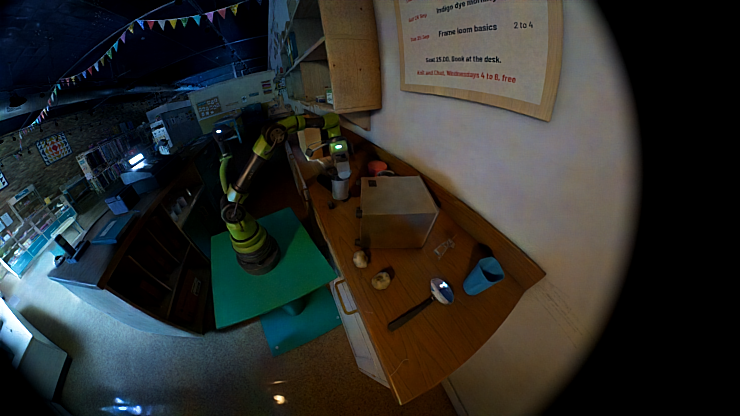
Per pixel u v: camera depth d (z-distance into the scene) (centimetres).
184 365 54.9
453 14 21.8
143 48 309.7
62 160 307.5
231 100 700.1
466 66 26.1
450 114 38.2
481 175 31.6
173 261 85.4
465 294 22.9
